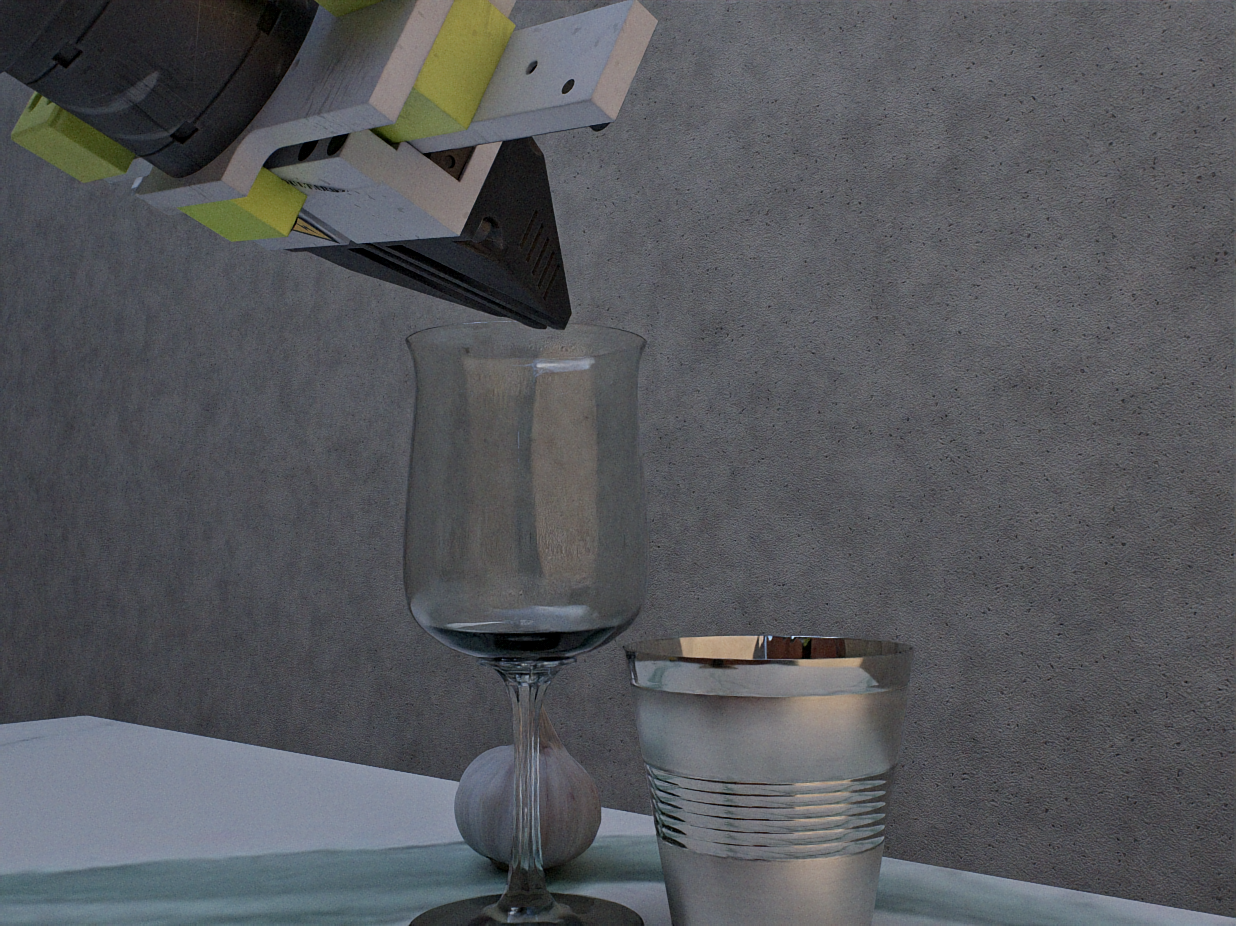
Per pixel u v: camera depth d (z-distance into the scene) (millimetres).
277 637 1095
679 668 333
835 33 744
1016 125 665
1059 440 640
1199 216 600
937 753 675
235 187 245
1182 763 591
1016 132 664
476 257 274
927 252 695
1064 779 628
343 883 453
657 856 491
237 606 1140
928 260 695
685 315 808
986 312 670
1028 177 658
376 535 1010
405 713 973
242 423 1151
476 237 264
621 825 546
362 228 274
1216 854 579
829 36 747
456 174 254
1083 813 621
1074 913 411
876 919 406
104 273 1351
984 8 681
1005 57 671
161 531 1239
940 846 670
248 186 247
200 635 1179
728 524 776
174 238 1254
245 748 763
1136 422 614
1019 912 413
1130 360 618
